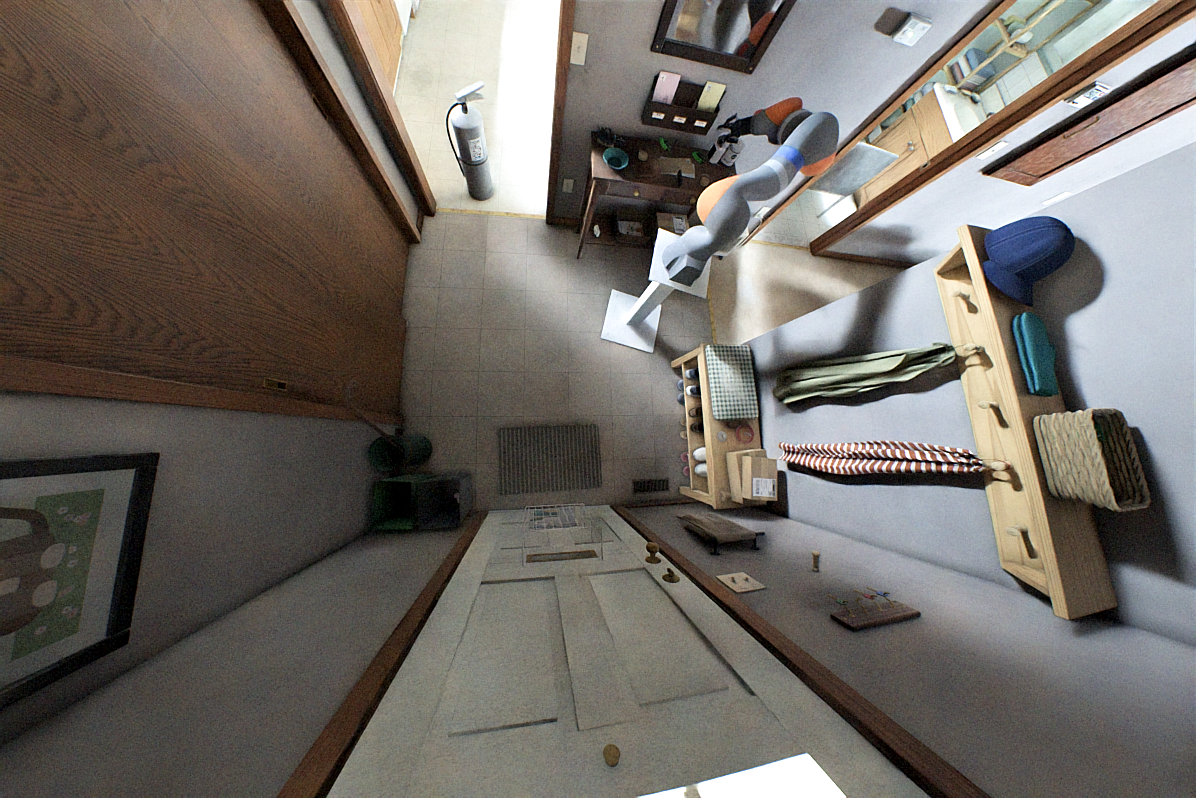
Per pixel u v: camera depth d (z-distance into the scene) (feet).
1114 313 2.089
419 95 7.779
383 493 5.191
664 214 6.965
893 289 3.616
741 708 1.605
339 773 1.288
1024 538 2.490
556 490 6.561
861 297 4.012
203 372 2.370
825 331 4.568
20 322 1.415
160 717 1.491
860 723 1.438
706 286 4.933
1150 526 1.935
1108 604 2.029
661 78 4.354
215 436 2.424
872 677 1.747
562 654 2.144
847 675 1.778
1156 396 1.924
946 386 3.108
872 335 3.877
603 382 7.188
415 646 2.163
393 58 7.139
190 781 1.203
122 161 1.794
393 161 5.554
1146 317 1.960
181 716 1.505
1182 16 3.370
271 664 1.918
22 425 1.398
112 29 1.773
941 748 1.308
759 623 2.296
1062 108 4.574
